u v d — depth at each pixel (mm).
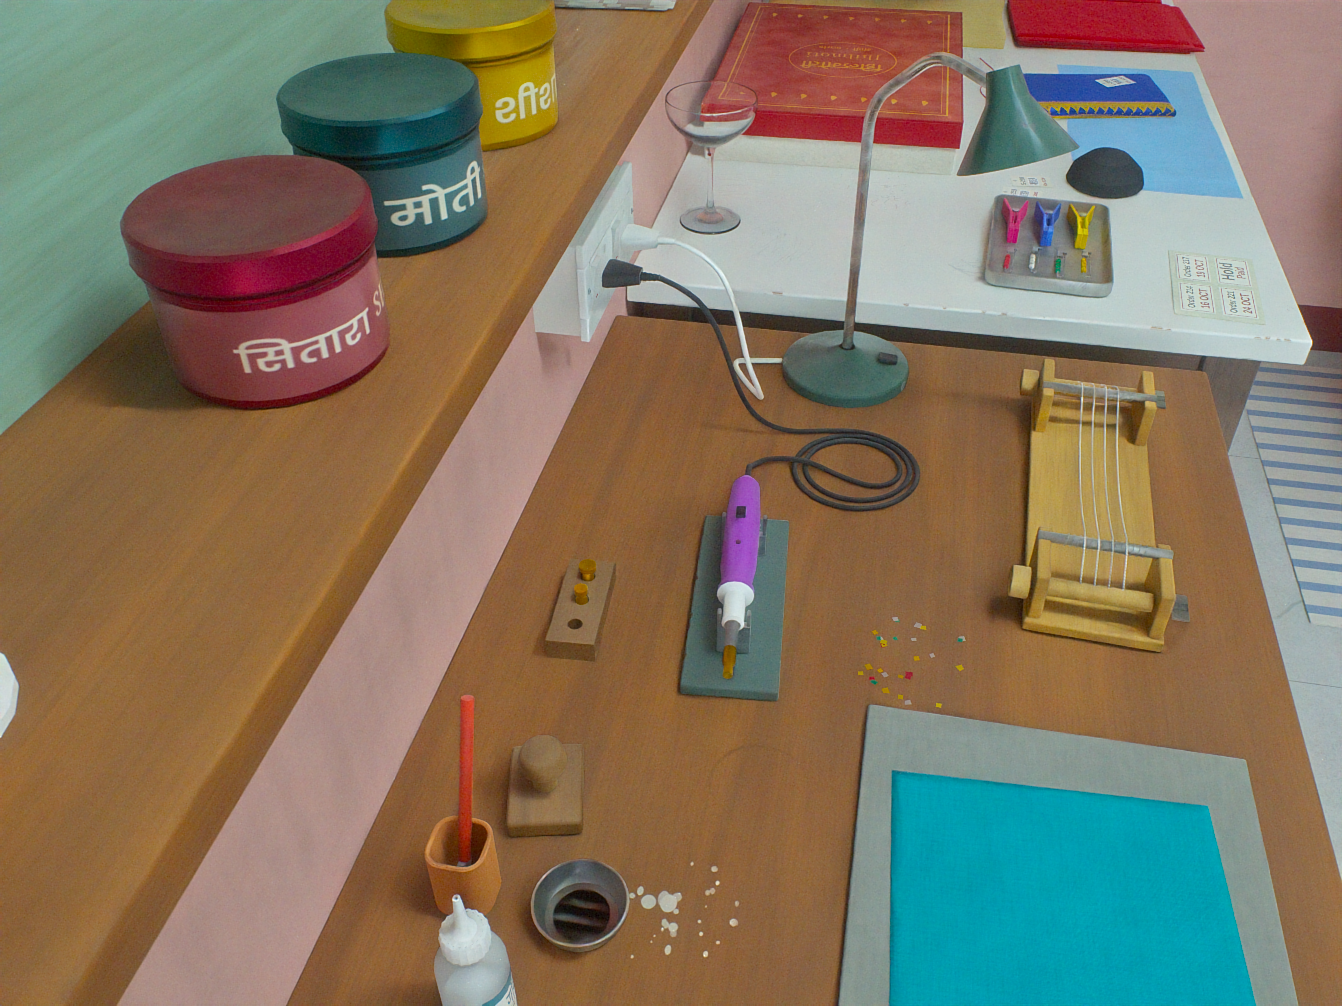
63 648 295
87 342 404
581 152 534
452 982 631
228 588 311
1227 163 1488
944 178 1462
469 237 469
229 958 591
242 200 371
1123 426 1062
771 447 1062
